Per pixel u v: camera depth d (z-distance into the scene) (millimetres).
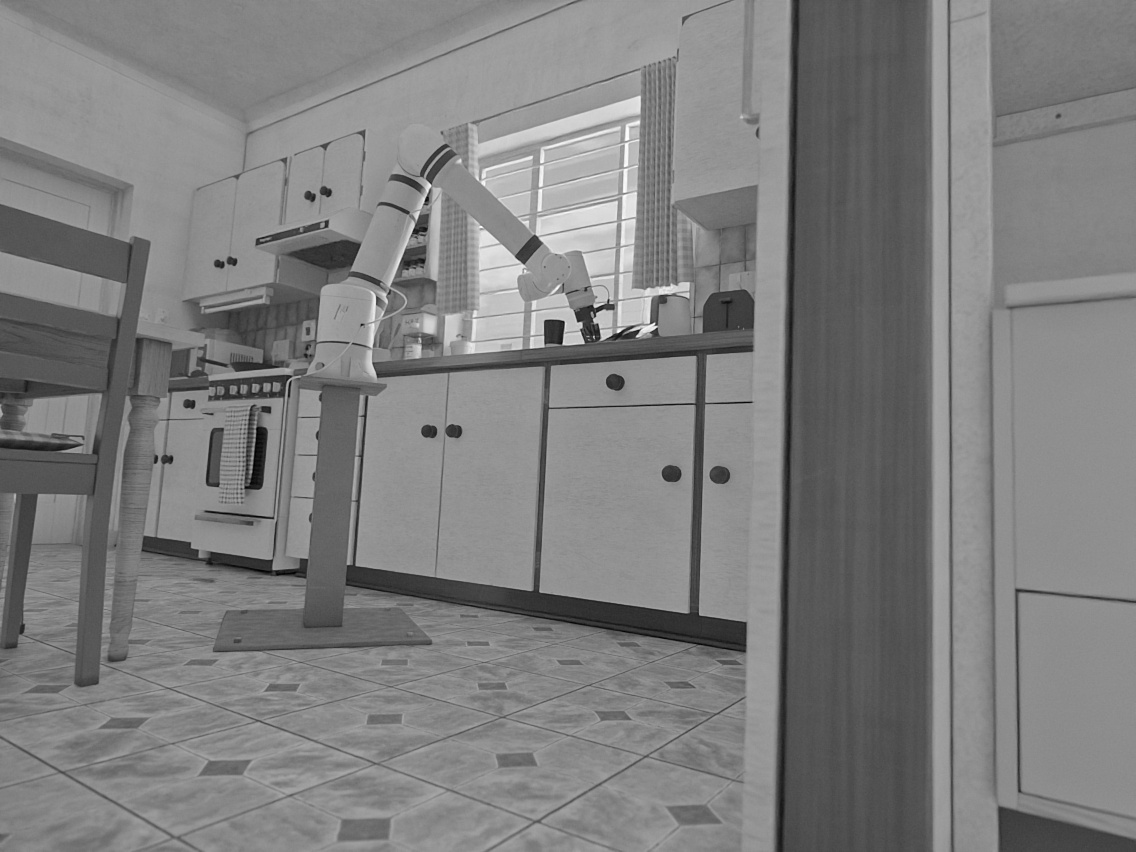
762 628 800
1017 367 835
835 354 789
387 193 2329
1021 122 1215
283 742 1147
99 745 1098
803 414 801
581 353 2316
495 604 2508
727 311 2309
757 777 785
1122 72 1098
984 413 863
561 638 2066
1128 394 776
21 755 1045
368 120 4021
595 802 980
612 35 3149
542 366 2457
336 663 1660
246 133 4690
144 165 4156
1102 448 783
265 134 4580
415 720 1285
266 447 3120
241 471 3092
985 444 859
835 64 824
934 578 756
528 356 2434
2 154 3734
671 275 2772
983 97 902
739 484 2010
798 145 838
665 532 2118
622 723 1324
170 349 1673
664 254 2818
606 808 962
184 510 3558
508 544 2432
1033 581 804
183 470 3604
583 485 2293
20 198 3818
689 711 1418
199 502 3363
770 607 797
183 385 3635
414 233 3637
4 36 3604
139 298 1483
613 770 1096
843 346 785
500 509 2467
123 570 1596
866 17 810
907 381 745
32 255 1323
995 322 853
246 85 4279
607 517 2232
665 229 2792
